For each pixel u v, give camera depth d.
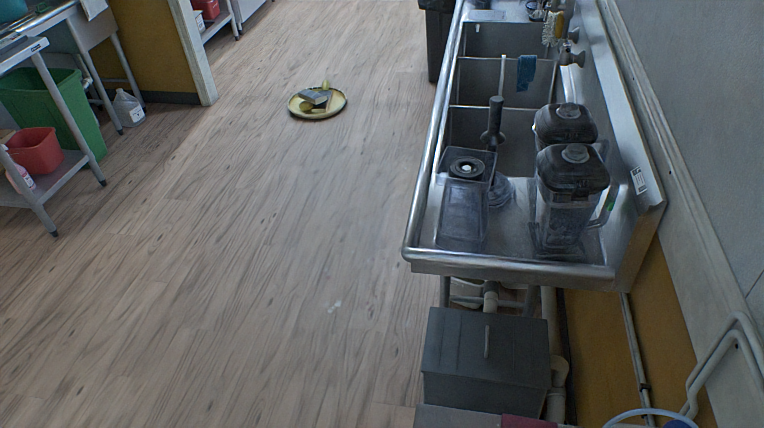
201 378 2.008
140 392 1.976
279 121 3.474
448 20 3.430
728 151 0.817
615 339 1.347
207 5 4.226
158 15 3.298
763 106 0.727
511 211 1.395
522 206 1.408
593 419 1.497
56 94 2.610
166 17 3.297
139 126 3.527
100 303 2.330
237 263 2.475
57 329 2.231
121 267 2.498
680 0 1.077
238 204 2.819
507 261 1.209
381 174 2.955
